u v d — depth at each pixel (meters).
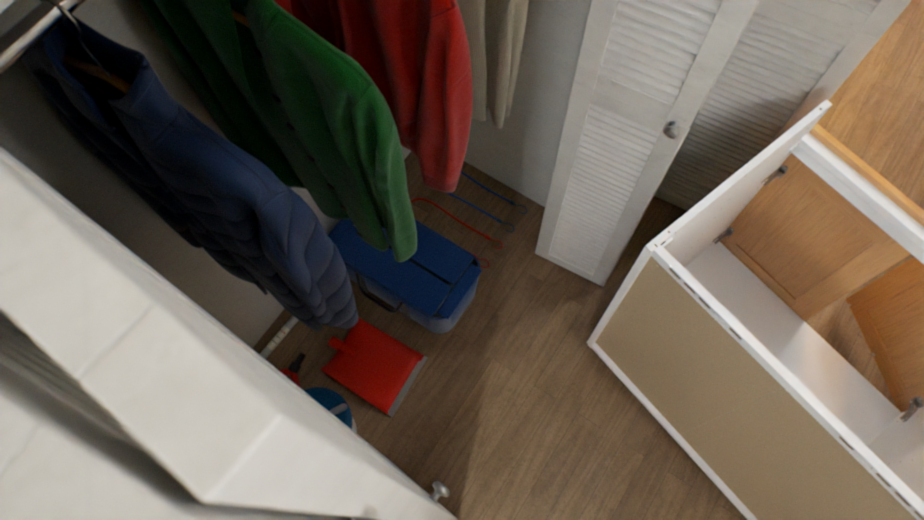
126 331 0.181
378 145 0.984
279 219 0.867
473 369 2.223
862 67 2.667
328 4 1.214
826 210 1.793
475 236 2.409
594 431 2.141
